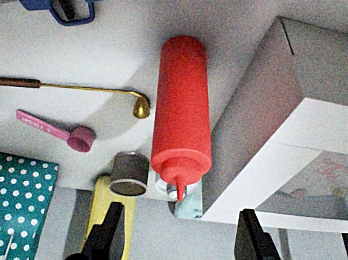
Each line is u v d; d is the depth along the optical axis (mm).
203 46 339
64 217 659
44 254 603
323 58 278
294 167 316
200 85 292
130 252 655
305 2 295
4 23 323
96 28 328
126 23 322
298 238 795
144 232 690
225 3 300
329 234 830
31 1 278
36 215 514
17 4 304
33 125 461
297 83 249
